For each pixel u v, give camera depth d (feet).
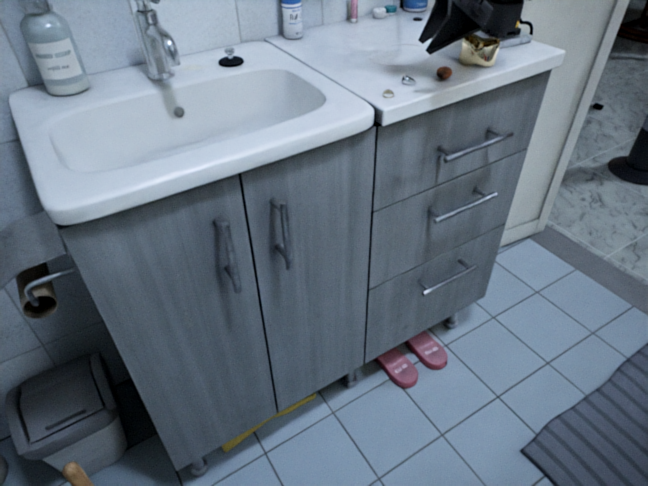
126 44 2.923
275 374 3.335
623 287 5.231
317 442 3.981
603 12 4.206
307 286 2.987
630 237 5.849
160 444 4.005
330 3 3.487
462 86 2.674
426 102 2.589
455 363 4.533
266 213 2.472
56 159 2.152
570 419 4.056
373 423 4.096
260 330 2.977
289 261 2.555
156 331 2.516
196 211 2.235
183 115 2.849
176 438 3.124
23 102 2.597
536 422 4.080
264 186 2.368
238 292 2.477
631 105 8.497
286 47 3.186
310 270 2.917
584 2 4.041
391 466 3.822
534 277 5.370
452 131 2.913
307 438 4.008
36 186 1.996
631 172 6.761
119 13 2.817
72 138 2.547
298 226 2.651
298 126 2.338
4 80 2.704
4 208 3.071
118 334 2.391
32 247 2.211
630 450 3.877
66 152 2.510
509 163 3.452
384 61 2.958
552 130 4.855
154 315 2.448
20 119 2.444
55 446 3.306
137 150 2.799
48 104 2.575
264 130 2.314
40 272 2.397
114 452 3.807
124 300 2.296
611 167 6.951
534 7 3.836
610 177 6.831
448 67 2.705
